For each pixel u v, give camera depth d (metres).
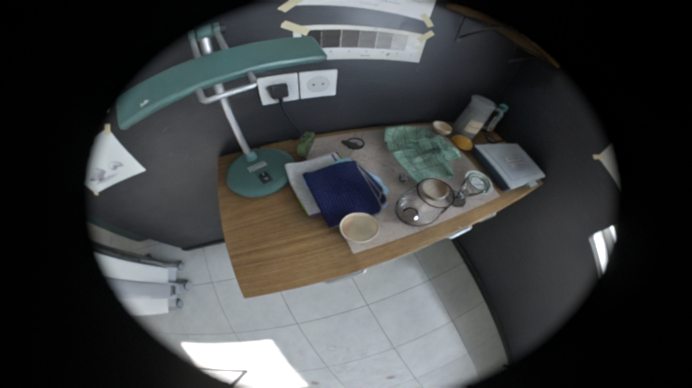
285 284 0.301
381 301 1.002
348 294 1.014
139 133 0.243
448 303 1.004
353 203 0.385
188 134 0.336
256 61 0.144
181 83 0.112
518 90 0.461
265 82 0.299
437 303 1.005
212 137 0.383
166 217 0.588
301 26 0.196
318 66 0.310
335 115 0.481
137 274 0.452
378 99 0.465
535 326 0.537
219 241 1.037
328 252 0.345
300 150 0.422
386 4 0.165
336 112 0.471
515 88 0.467
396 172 0.465
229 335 0.733
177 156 0.375
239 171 0.392
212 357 0.576
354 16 0.194
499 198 0.462
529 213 0.651
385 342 0.836
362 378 0.648
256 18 0.145
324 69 0.322
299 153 0.432
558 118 0.373
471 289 1.063
